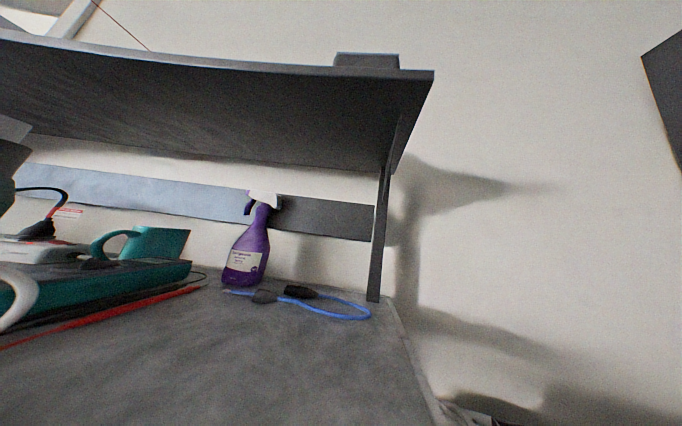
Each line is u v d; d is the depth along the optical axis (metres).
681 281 0.361
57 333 0.156
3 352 0.137
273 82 0.208
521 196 0.424
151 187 0.415
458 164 0.459
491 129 0.482
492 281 0.376
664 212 0.397
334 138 0.304
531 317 0.355
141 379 0.119
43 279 0.177
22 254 0.311
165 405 0.105
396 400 0.124
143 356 0.137
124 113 0.333
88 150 0.543
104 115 0.353
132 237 0.302
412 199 0.439
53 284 0.181
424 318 0.364
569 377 0.328
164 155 0.525
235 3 0.710
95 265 0.212
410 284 0.384
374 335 0.203
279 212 0.378
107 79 0.253
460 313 0.363
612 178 0.424
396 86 0.189
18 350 0.139
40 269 0.201
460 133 0.485
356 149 0.330
